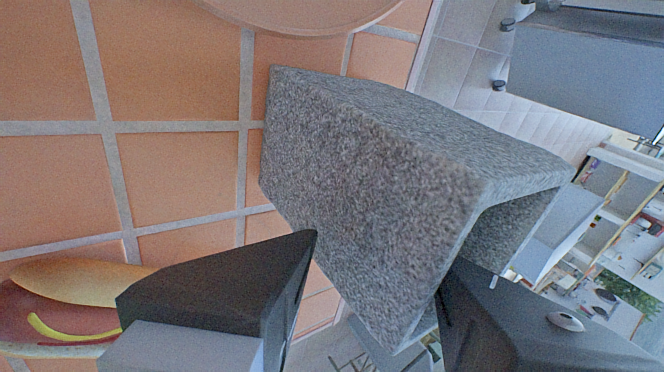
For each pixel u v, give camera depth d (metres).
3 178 0.103
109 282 0.119
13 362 0.140
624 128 1.466
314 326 0.297
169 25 0.106
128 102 0.111
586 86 1.489
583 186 4.594
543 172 0.082
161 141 0.125
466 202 0.065
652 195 3.800
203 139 0.135
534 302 0.067
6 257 0.116
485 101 1.989
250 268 0.066
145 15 0.101
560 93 1.615
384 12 0.132
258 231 0.184
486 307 0.062
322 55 0.146
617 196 4.392
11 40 0.087
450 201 0.068
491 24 1.606
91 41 0.097
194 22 0.110
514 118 2.371
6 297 0.102
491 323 0.056
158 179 0.133
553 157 0.102
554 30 1.448
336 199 0.102
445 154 0.069
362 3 0.127
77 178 0.115
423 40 0.177
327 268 0.113
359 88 0.123
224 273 0.062
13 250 0.116
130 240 0.141
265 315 0.050
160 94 0.116
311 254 0.100
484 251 0.124
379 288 0.091
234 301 0.052
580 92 1.529
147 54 0.107
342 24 0.126
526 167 0.080
